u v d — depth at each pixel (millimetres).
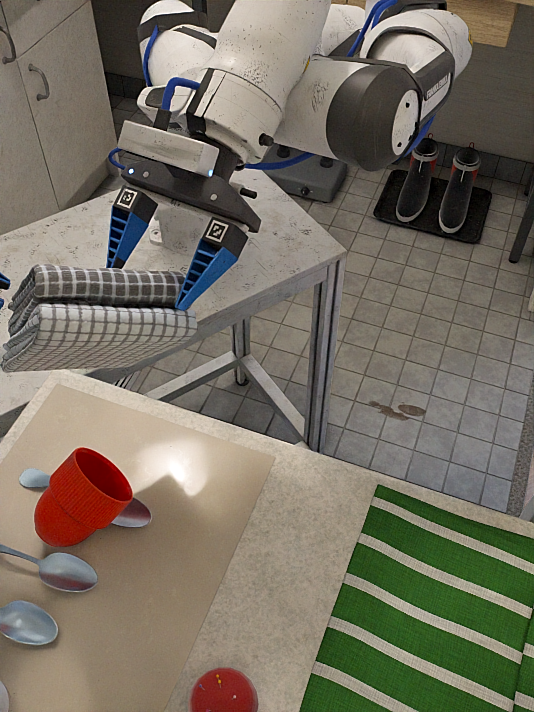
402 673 708
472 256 2395
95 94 2319
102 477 816
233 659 720
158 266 1236
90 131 2357
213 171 628
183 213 1197
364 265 2368
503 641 726
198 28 999
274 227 1299
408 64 792
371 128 647
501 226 2492
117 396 931
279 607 754
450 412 1993
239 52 616
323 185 2509
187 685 704
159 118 595
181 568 781
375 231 2476
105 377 1121
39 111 2066
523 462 1885
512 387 2047
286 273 1223
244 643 731
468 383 2057
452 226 2426
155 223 1293
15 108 1960
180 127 669
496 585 765
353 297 2276
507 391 2038
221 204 606
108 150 2503
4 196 2029
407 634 731
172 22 989
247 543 801
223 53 622
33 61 1972
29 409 918
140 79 2940
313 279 1264
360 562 784
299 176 2538
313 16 631
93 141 2392
